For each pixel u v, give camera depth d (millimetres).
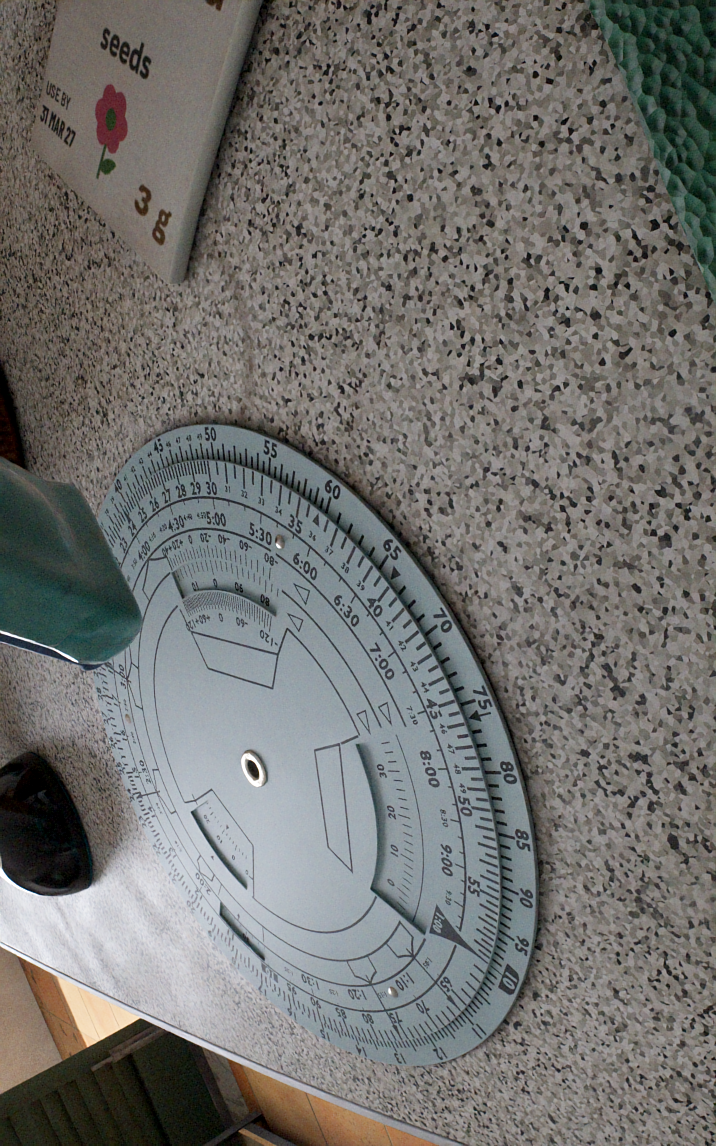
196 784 241
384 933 195
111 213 197
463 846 169
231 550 200
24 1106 2398
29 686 324
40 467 268
